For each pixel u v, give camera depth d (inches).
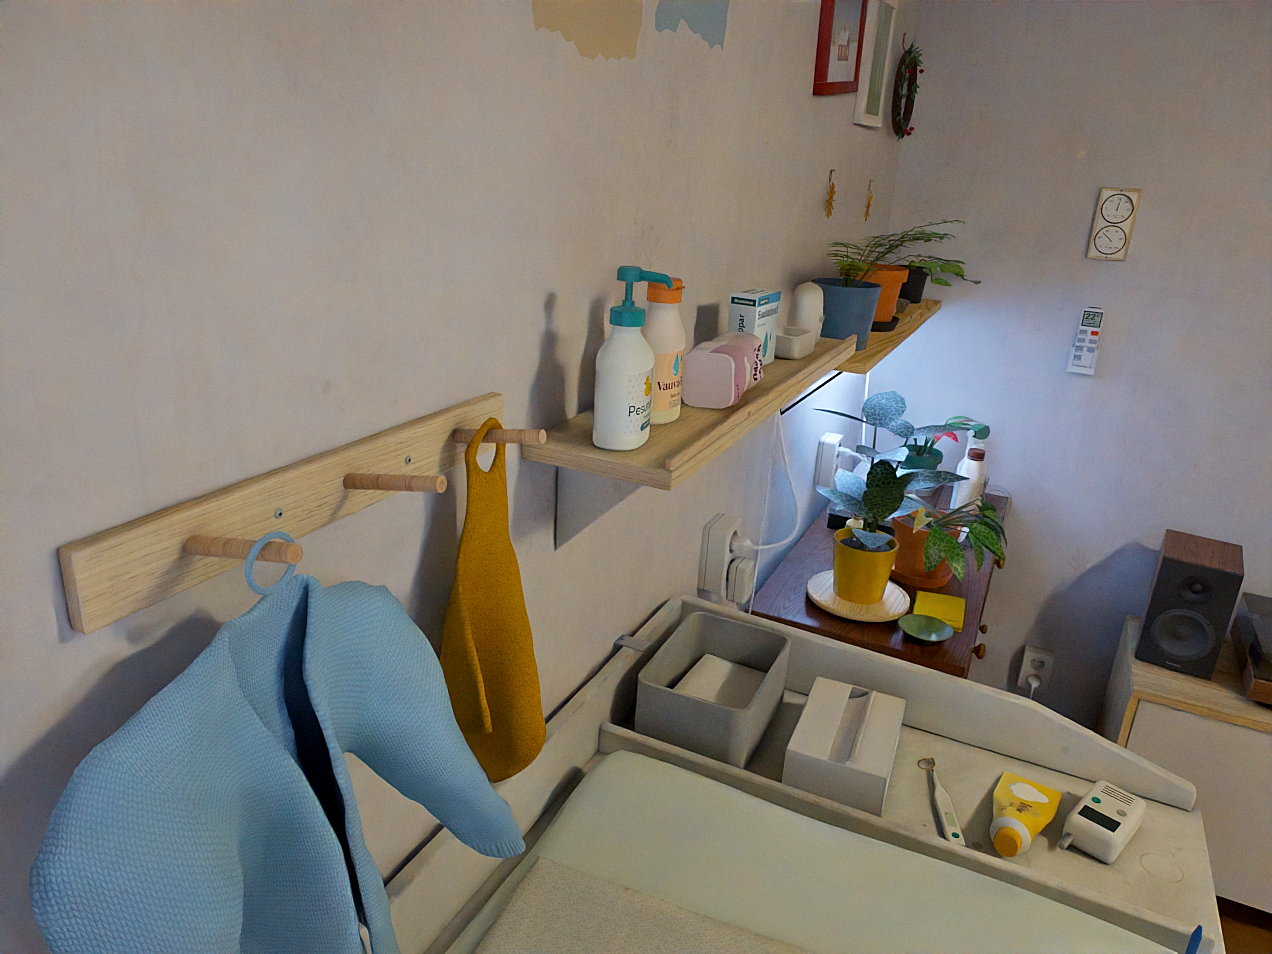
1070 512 92.79
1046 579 95.77
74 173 17.34
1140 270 83.98
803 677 50.00
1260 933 81.04
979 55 84.82
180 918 18.15
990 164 87.00
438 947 33.30
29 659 18.44
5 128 16.09
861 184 77.87
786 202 59.25
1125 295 85.10
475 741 33.23
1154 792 43.23
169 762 18.58
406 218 26.14
